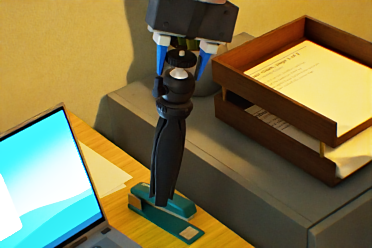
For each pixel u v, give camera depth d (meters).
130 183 1.420
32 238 1.228
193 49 1.675
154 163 0.996
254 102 1.509
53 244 1.253
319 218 1.367
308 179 1.457
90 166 1.466
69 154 1.258
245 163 1.510
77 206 1.275
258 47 1.628
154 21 0.882
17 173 1.204
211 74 1.680
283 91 1.527
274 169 1.488
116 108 1.740
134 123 1.700
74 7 1.630
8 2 1.530
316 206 1.393
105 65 1.741
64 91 1.699
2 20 1.537
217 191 1.537
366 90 1.508
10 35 1.561
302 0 2.066
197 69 0.931
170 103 0.935
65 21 1.629
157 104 0.943
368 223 1.434
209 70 1.671
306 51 1.647
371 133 1.537
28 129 1.209
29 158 1.214
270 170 1.487
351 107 1.465
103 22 1.691
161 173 0.985
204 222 1.319
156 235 1.302
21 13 1.557
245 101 1.669
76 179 1.269
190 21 0.892
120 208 1.365
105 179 1.431
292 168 1.487
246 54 1.613
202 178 1.563
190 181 1.607
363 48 1.585
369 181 1.439
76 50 1.676
